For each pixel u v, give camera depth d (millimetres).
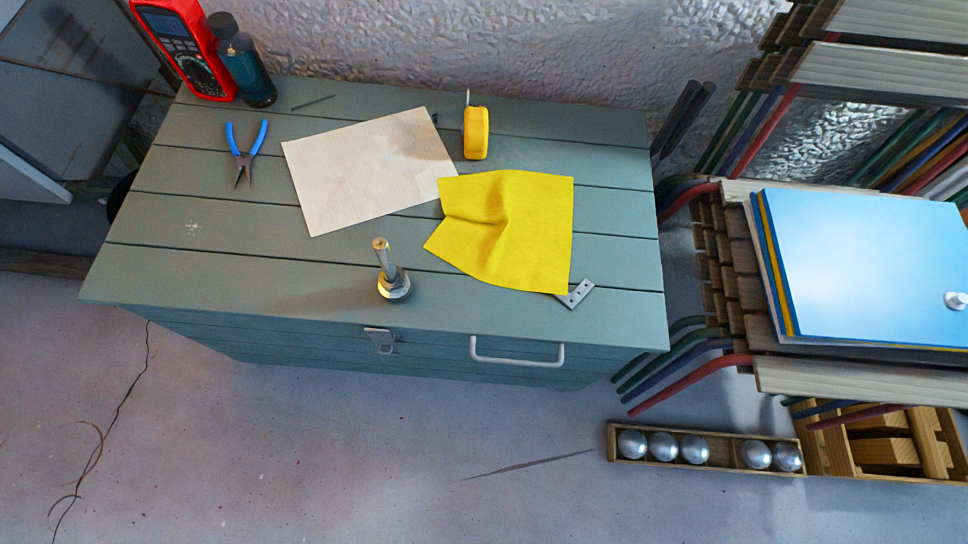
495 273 691
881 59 592
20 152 672
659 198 963
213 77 753
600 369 870
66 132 731
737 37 785
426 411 1123
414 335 735
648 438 1115
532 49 838
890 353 661
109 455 1040
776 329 653
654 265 717
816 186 831
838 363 649
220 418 1088
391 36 835
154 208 707
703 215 832
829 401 1057
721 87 887
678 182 898
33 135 678
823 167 1084
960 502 1106
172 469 1036
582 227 739
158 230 691
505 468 1078
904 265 660
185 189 725
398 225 720
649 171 796
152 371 1125
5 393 1083
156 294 648
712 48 809
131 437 1059
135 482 1020
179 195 724
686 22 768
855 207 699
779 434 1150
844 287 638
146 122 1117
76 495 1003
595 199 764
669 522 1050
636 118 848
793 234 671
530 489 1062
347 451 1074
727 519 1060
